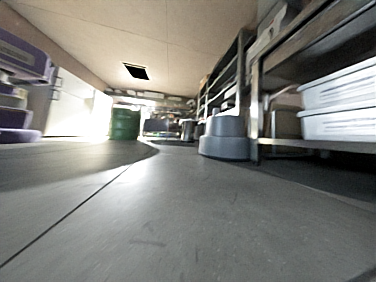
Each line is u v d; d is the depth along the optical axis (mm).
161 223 139
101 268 90
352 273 95
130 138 1810
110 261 96
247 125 826
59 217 141
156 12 1371
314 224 148
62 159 421
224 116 591
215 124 616
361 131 260
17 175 261
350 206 194
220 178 298
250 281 86
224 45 1819
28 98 1394
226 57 1410
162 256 101
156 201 184
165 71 2642
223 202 189
